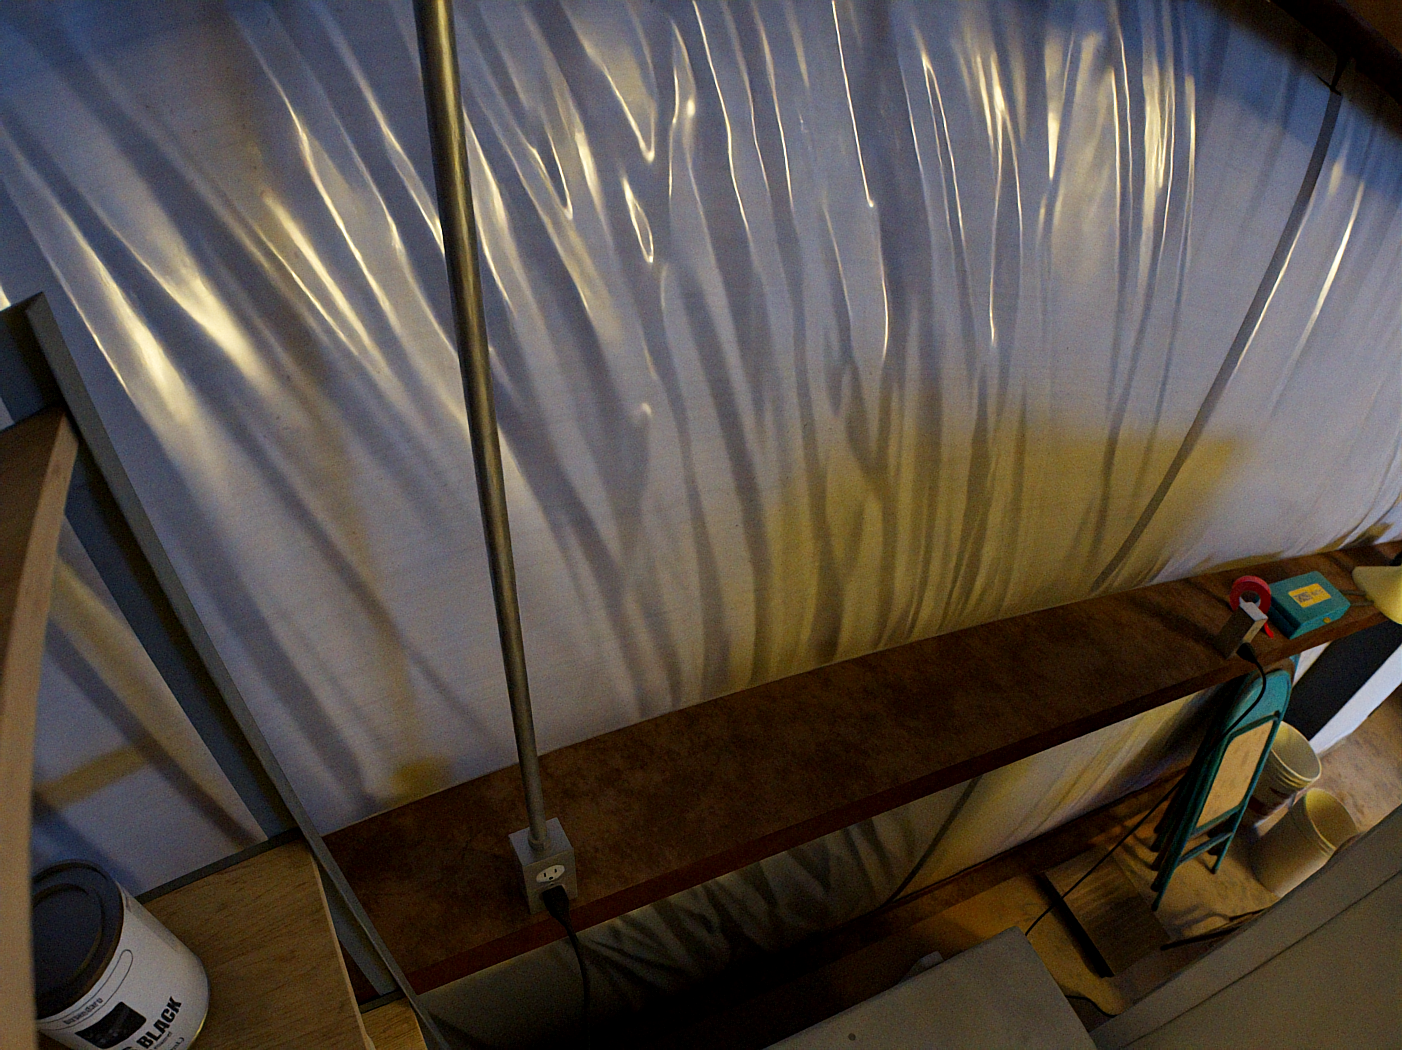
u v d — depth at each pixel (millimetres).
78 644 522
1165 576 1188
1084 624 1135
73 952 384
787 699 1035
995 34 296
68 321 321
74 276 301
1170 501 933
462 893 900
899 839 1722
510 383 505
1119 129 369
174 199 290
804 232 448
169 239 310
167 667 392
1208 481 908
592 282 446
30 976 129
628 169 371
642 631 819
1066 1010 1204
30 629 169
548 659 806
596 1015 1898
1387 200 419
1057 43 303
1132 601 1177
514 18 257
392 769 865
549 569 693
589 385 527
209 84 236
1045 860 2328
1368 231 466
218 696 428
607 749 995
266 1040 485
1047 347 609
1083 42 299
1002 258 499
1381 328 638
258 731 462
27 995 126
